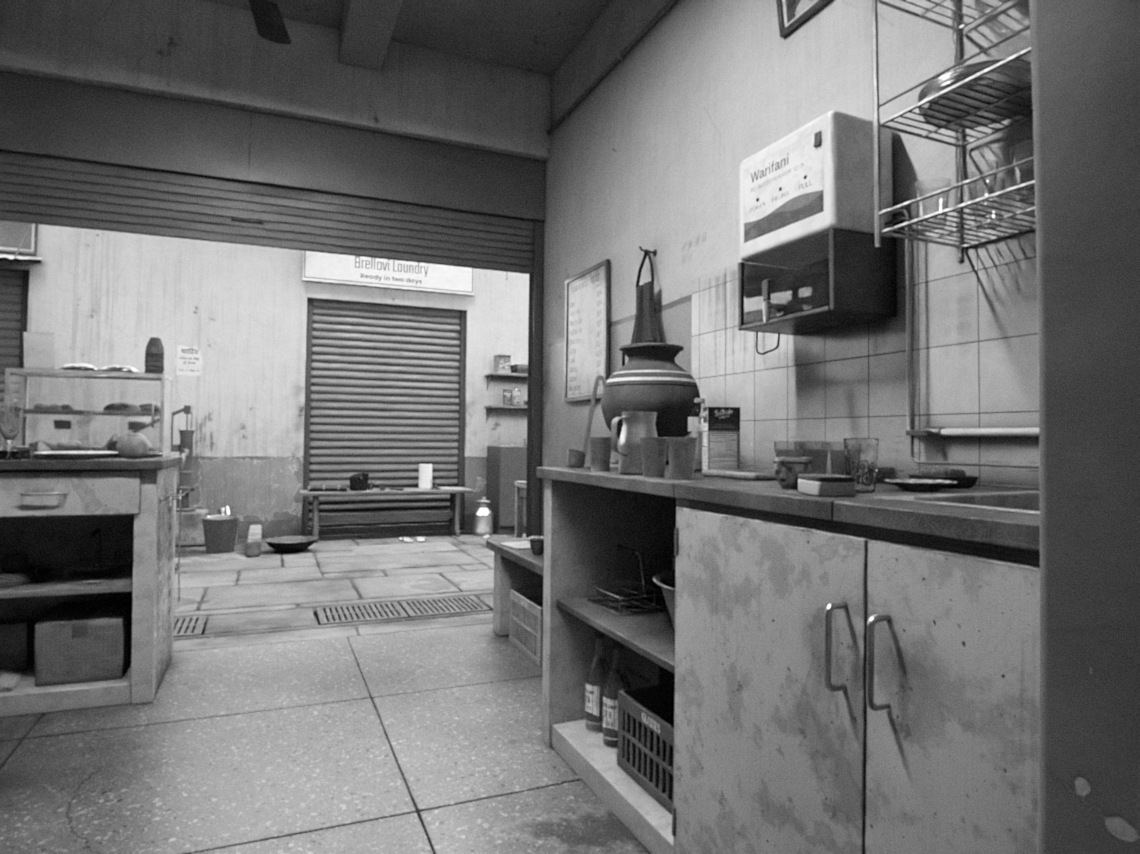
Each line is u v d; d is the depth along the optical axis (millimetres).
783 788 1148
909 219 1589
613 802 1764
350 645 3190
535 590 3323
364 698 2540
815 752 1083
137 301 6108
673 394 2033
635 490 1634
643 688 1907
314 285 6701
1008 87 1258
